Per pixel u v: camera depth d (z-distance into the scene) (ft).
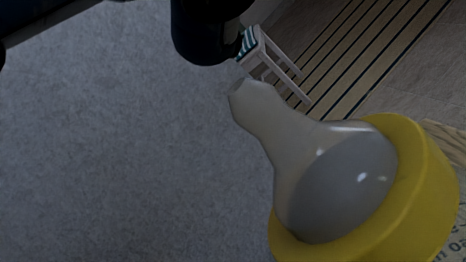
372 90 7.051
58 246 0.993
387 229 0.331
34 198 0.956
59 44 0.900
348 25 9.505
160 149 1.003
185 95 0.990
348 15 9.882
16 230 0.961
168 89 0.978
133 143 0.985
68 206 0.979
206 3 0.328
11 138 0.916
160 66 0.962
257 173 1.077
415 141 0.373
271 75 10.952
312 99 8.401
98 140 0.964
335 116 7.360
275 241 0.424
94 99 0.942
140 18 0.929
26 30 0.248
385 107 6.505
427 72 6.301
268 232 0.443
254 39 8.099
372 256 0.336
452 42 6.322
